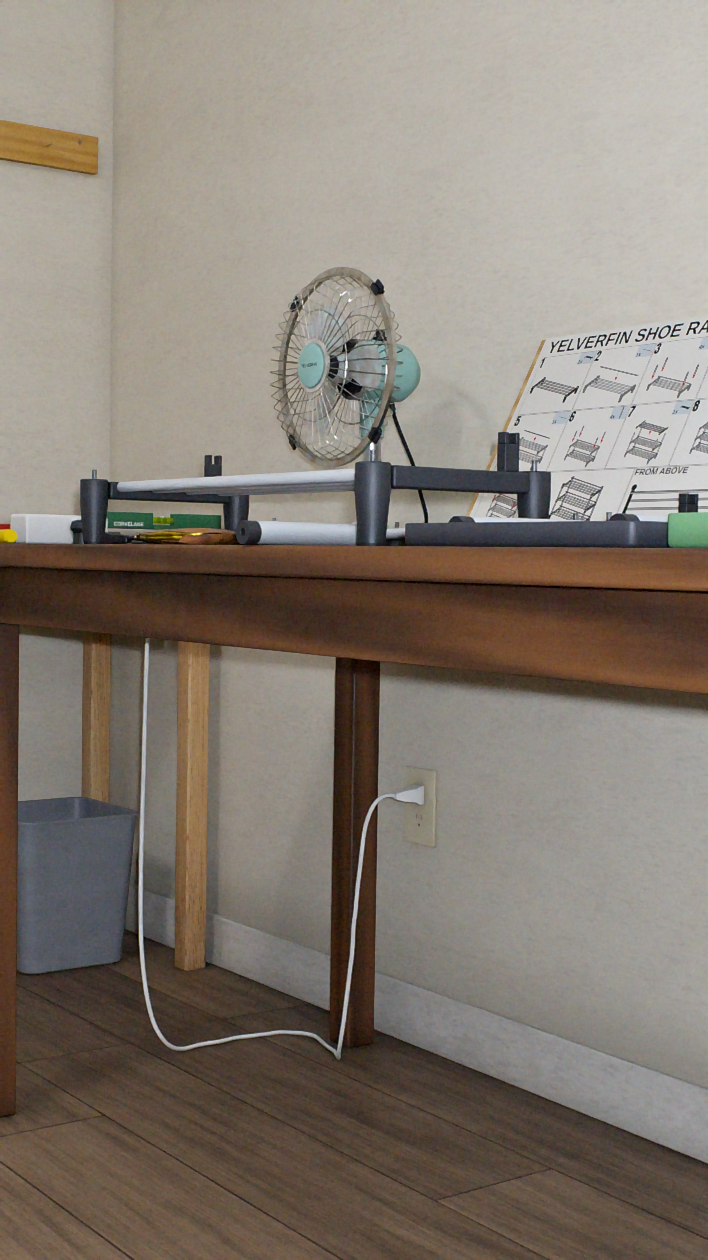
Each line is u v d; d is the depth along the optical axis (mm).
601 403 2001
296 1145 2046
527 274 2263
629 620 1190
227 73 2885
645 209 2083
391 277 2512
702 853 2020
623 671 1196
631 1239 1779
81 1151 2014
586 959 2187
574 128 2185
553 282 2222
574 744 2200
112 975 2856
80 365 3213
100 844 2892
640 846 2105
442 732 2426
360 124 2571
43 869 2832
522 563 1208
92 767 3176
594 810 2171
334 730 2468
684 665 1148
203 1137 2069
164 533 1729
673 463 1850
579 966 2198
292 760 2748
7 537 1971
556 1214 1844
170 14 3043
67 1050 2421
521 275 2273
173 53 3036
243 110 2845
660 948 2079
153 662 3126
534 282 2252
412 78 2464
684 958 2046
